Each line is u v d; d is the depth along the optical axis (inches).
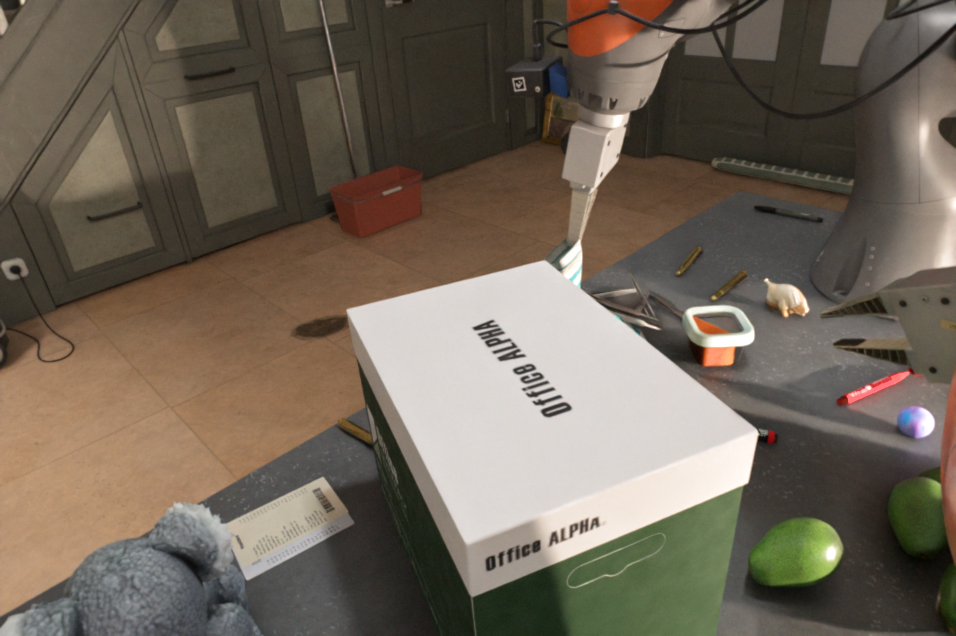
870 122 36.39
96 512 71.13
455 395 19.28
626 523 16.52
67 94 105.63
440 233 133.39
